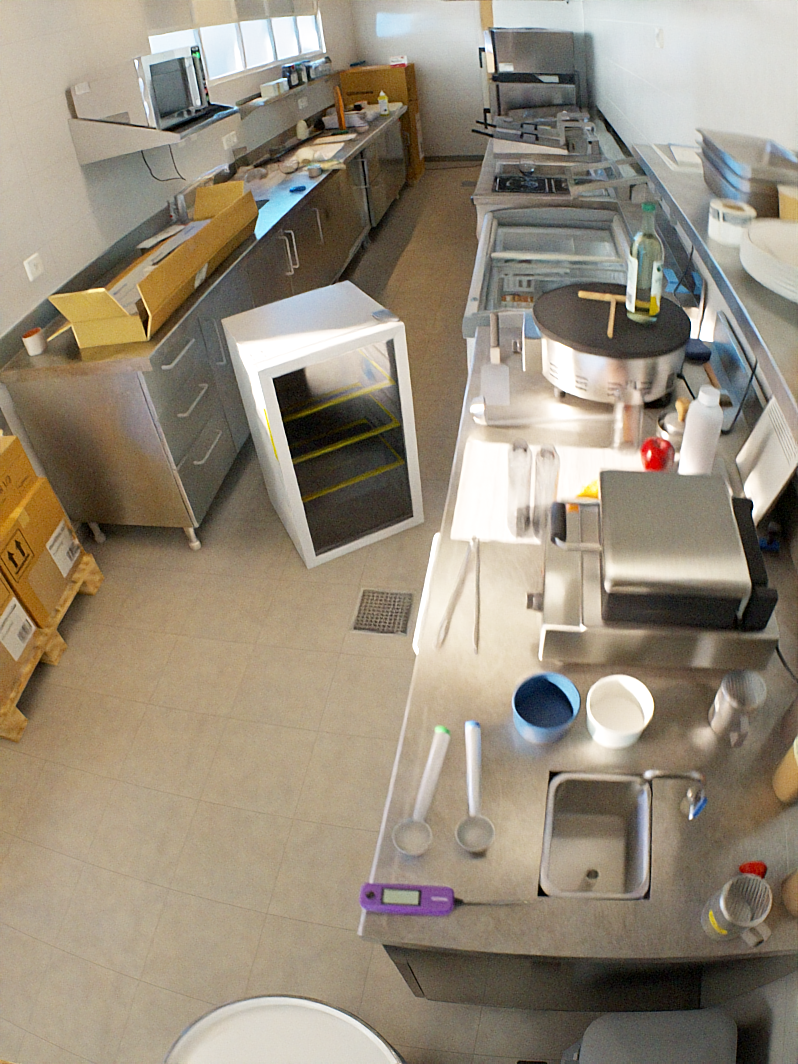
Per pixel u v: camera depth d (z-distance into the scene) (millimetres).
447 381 3350
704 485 993
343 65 5722
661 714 951
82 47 2162
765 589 876
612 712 963
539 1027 1305
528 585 1169
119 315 2023
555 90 4446
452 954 782
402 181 5672
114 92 2147
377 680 2136
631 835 906
